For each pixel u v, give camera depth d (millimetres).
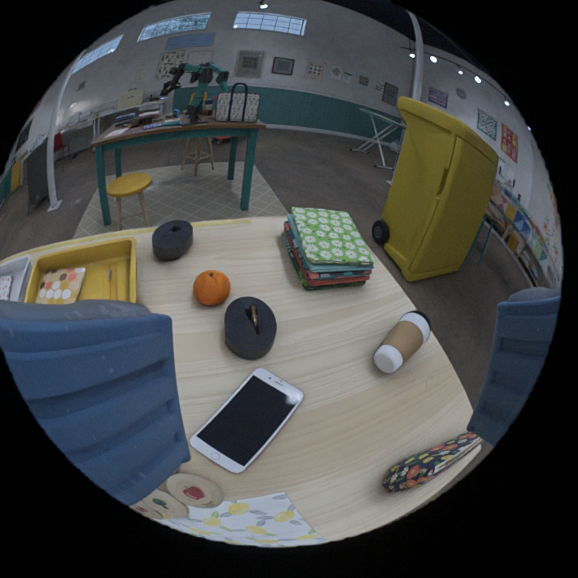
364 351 391
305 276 479
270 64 3865
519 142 1925
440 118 1180
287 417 290
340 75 4329
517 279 2249
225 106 1607
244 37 3227
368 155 4484
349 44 3692
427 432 266
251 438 260
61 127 2812
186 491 166
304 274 483
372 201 2790
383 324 438
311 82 4357
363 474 222
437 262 1777
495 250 2688
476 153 1162
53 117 1178
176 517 112
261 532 120
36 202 2026
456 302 1710
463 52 1283
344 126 5283
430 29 1345
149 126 1497
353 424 292
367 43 3662
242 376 337
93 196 2160
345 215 565
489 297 1825
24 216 1764
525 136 1447
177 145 3501
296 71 4102
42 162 1610
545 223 1782
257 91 4243
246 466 227
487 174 1328
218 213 2123
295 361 367
